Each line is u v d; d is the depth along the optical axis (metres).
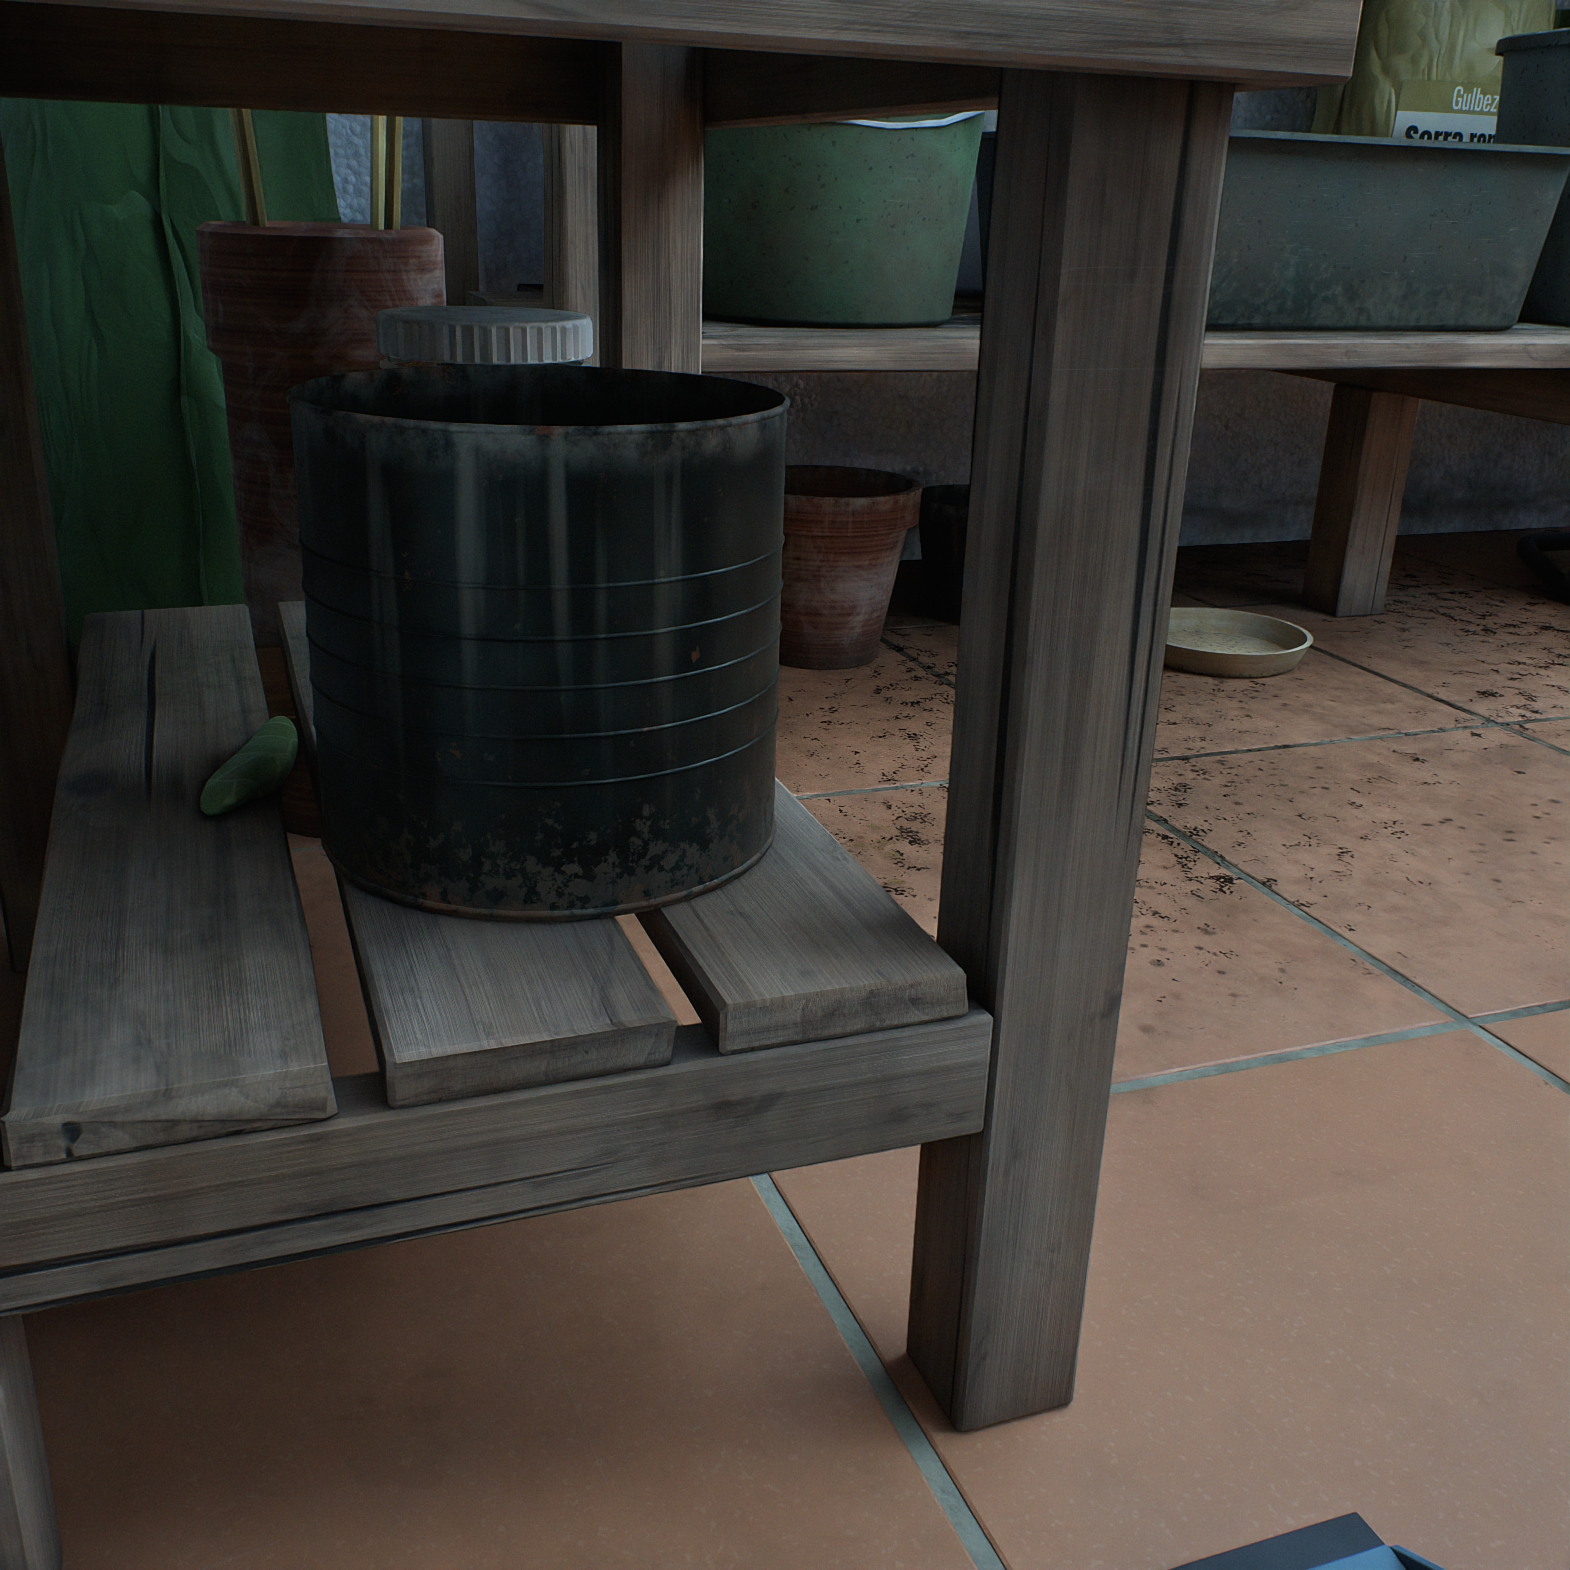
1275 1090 0.618
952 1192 0.427
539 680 0.377
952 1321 0.435
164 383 0.874
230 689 0.572
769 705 0.430
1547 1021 0.678
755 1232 0.523
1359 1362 0.473
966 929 0.402
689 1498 0.416
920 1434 0.441
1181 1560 0.402
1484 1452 0.441
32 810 0.650
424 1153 0.347
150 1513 0.405
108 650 0.612
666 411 0.474
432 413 0.466
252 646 0.628
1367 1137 0.589
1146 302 0.337
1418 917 0.774
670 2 0.267
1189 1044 0.649
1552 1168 0.574
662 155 0.647
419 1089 0.341
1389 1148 0.582
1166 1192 0.552
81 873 0.418
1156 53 0.300
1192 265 0.337
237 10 0.249
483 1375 0.456
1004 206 0.348
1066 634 0.359
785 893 0.422
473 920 0.400
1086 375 0.338
